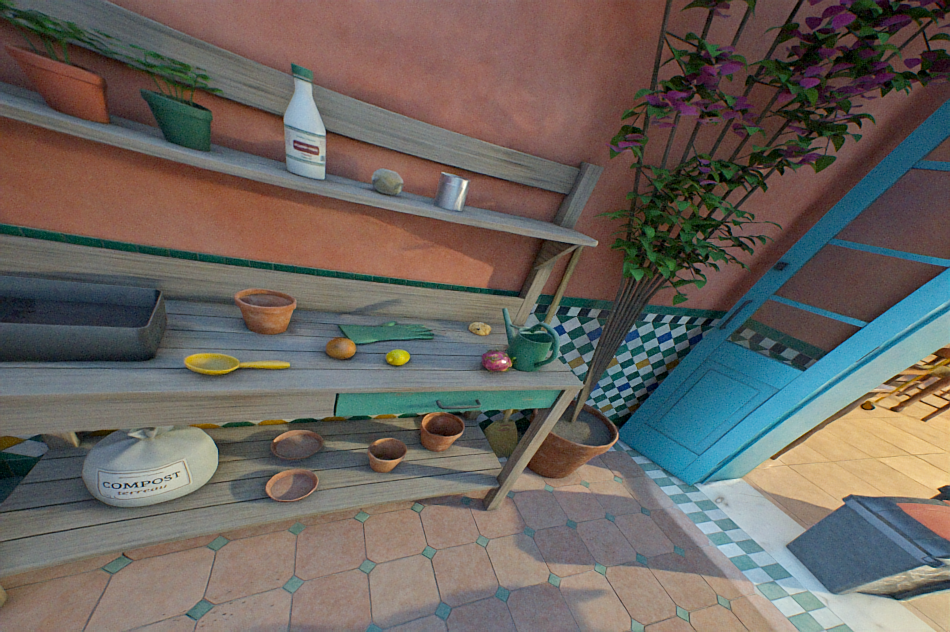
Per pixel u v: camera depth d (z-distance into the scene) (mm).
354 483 1375
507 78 985
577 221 1306
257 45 839
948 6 1085
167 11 792
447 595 1313
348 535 1402
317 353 983
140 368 806
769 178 1431
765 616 1567
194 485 1210
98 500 1169
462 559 1424
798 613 1620
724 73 927
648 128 1171
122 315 868
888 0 1001
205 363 836
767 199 1494
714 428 1921
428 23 886
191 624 1130
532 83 1007
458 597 1316
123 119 836
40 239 921
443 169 1070
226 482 1280
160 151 743
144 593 1168
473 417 1823
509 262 1336
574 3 943
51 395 710
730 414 1857
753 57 1142
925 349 1655
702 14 1039
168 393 767
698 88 992
